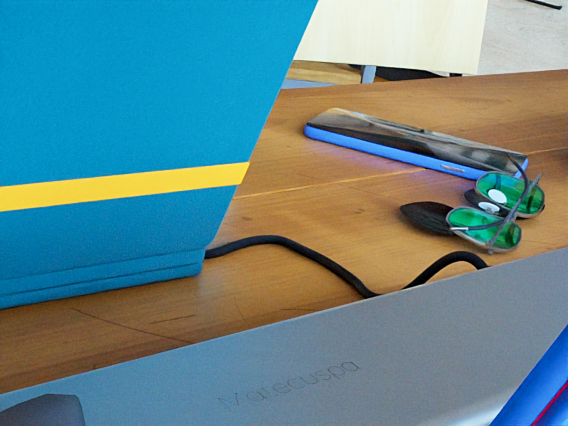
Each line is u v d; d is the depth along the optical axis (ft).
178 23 1.595
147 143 1.707
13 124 1.534
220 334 1.793
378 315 1.285
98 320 1.769
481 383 1.171
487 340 1.271
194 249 1.936
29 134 1.561
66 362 1.632
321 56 6.252
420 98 3.480
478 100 3.582
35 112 1.543
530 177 2.884
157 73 1.630
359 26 6.308
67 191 1.669
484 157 2.868
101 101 1.601
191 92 1.695
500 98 3.659
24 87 1.506
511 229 2.488
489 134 3.214
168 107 1.686
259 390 1.083
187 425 1.004
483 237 2.411
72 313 1.777
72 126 1.598
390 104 3.349
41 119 1.557
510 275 1.466
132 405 1.020
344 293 2.020
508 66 14.059
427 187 2.668
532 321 1.341
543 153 3.120
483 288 1.410
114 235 1.792
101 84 1.581
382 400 1.104
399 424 1.066
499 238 2.421
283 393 1.085
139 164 1.725
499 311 1.352
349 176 2.649
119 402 1.021
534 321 1.342
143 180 1.750
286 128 2.934
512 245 2.394
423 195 2.608
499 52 14.119
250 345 1.166
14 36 1.446
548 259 1.544
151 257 1.882
